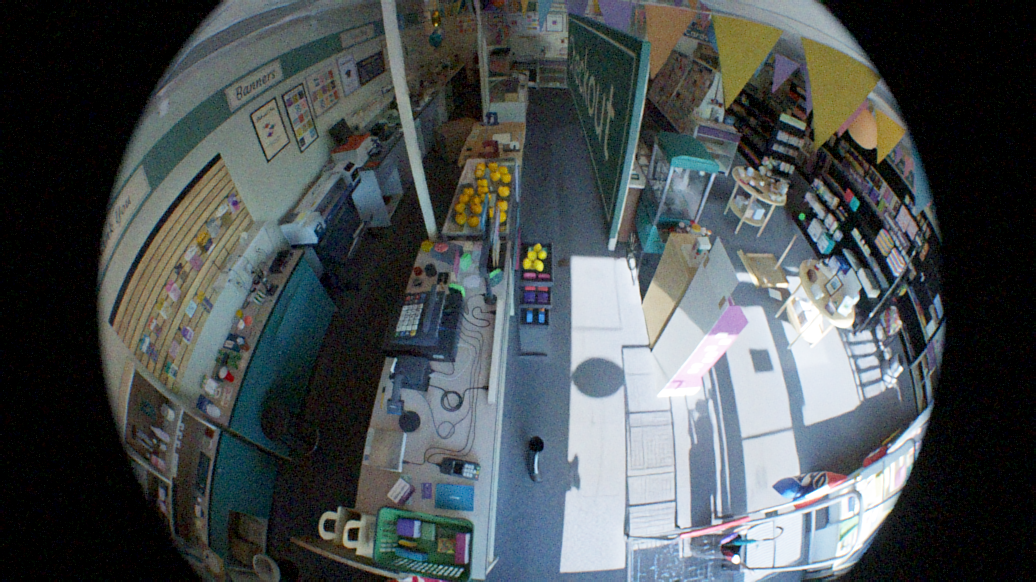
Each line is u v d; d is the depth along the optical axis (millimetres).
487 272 1787
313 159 2975
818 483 959
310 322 2680
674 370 2295
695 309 2003
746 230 4015
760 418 2374
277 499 1943
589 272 3492
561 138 5583
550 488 2185
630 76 275
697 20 3904
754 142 5106
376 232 3873
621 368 2792
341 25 2645
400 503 1300
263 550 1510
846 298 2058
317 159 3051
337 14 2456
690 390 2520
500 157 3328
